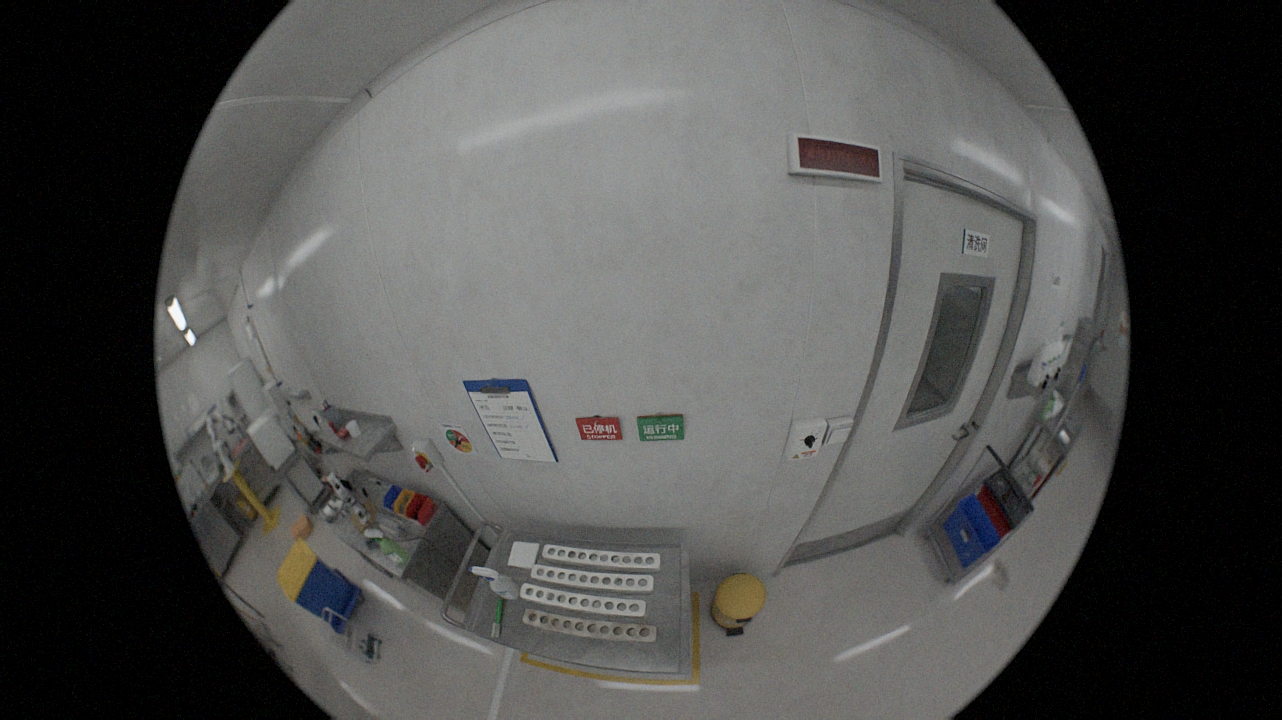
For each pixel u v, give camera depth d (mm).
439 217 543
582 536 1104
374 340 722
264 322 801
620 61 388
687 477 848
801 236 516
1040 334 467
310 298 673
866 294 551
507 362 703
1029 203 279
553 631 614
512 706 550
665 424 723
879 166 392
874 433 818
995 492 678
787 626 936
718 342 635
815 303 575
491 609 660
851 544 1265
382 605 897
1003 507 561
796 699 499
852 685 432
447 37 320
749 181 480
